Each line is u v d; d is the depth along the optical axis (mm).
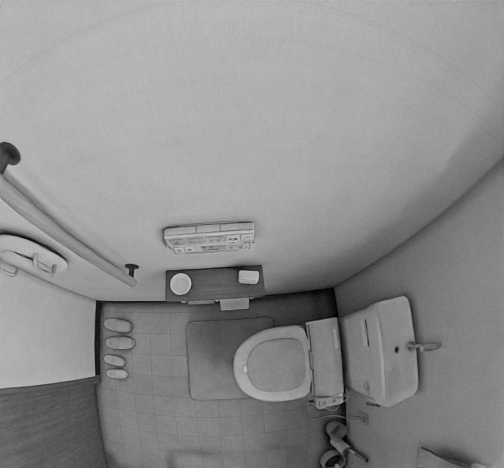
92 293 1251
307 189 425
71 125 219
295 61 182
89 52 135
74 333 1151
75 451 748
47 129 208
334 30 136
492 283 311
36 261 479
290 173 378
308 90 219
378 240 716
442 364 474
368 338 738
